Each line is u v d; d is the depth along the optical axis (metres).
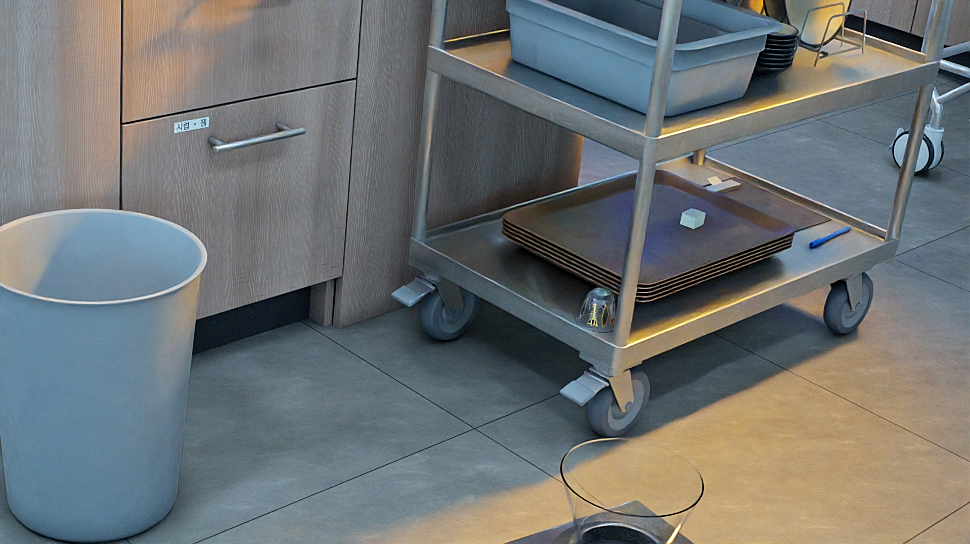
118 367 2.038
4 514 2.209
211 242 2.523
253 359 2.674
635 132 2.290
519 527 2.307
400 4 2.617
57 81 2.233
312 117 2.574
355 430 2.503
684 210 2.877
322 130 2.600
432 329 2.753
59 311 1.984
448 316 2.768
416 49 2.681
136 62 2.296
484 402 2.623
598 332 2.489
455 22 2.722
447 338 2.788
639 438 2.569
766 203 3.042
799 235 2.924
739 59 2.465
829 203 3.585
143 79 2.316
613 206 2.860
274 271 2.642
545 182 3.057
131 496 2.148
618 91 2.432
